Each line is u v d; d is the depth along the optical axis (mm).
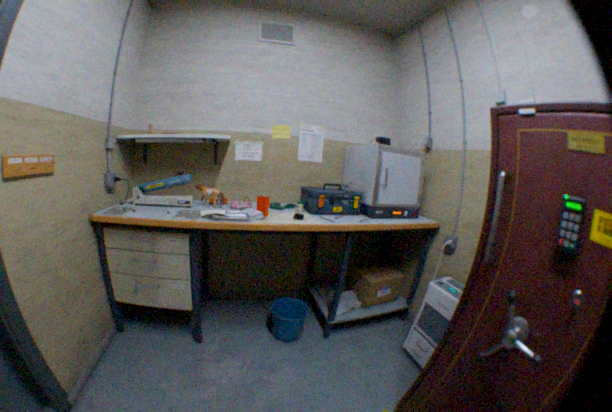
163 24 1458
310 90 1651
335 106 1686
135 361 1023
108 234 1126
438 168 1293
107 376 844
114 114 1267
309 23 1545
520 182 329
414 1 993
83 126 949
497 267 396
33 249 617
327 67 1625
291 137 1704
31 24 393
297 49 1584
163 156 1653
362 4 1274
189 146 1657
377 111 1716
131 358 1039
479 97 824
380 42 1604
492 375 253
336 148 1744
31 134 584
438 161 1290
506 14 351
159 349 1172
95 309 1044
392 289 1460
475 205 944
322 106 1679
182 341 1285
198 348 1240
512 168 360
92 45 846
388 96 1699
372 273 1546
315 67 1620
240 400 864
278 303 1509
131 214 1145
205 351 1220
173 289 1207
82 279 960
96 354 926
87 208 1052
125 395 759
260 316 1638
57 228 788
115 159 1360
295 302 1513
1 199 454
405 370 917
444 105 1161
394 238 1809
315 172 1763
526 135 287
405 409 574
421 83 1366
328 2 1363
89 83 922
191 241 1167
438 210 1290
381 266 1661
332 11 1480
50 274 707
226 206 1526
